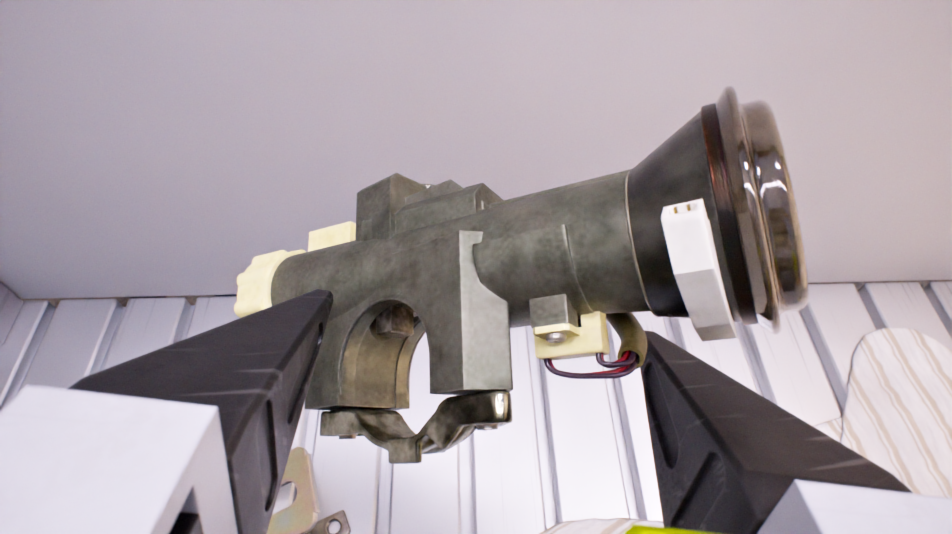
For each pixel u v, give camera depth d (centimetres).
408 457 12.2
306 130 29.9
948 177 34.2
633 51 26.6
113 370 8.8
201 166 31.8
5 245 36.9
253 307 14.8
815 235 38.4
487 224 12.3
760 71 27.7
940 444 35.7
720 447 9.2
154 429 6.6
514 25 25.4
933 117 30.4
